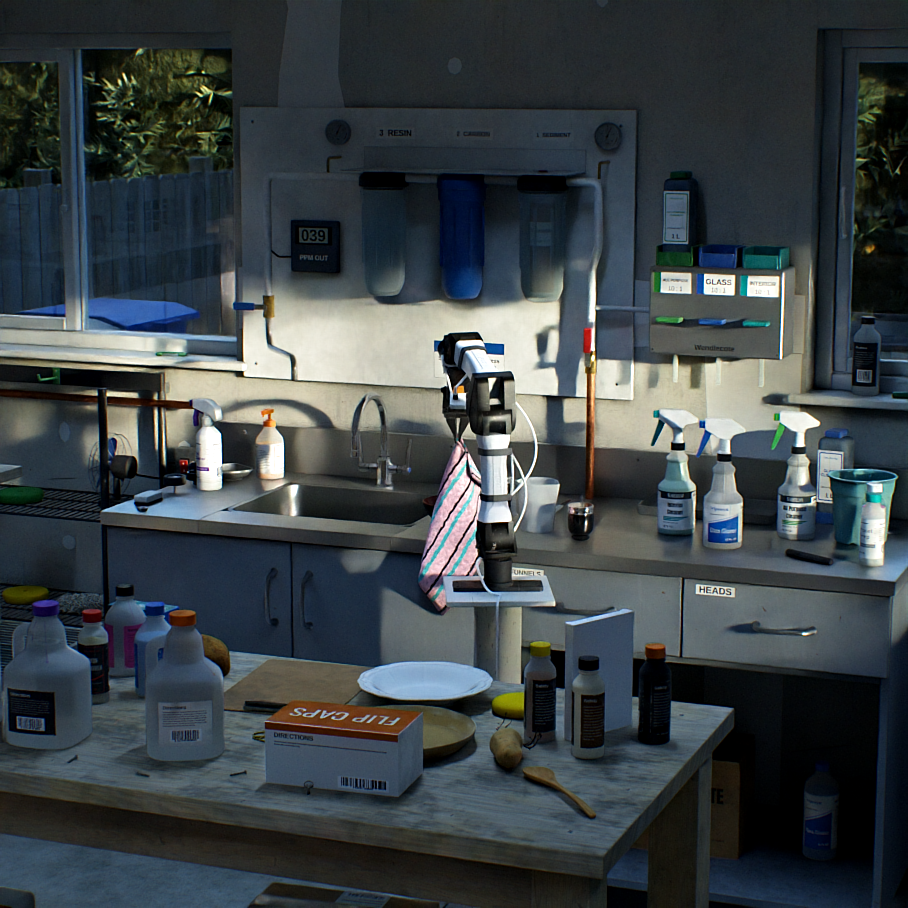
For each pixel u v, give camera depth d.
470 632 5.002
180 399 5.937
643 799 3.216
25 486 6.143
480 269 5.434
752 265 5.153
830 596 4.666
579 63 5.356
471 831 3.079
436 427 5.663
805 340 5.257
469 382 4.886
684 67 5.259
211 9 5.708
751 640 4.750
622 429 5.471
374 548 5.049
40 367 6.028
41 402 6.107
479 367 4.684
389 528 5.118
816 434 5.285
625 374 5.425
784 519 4.996
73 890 5.199
